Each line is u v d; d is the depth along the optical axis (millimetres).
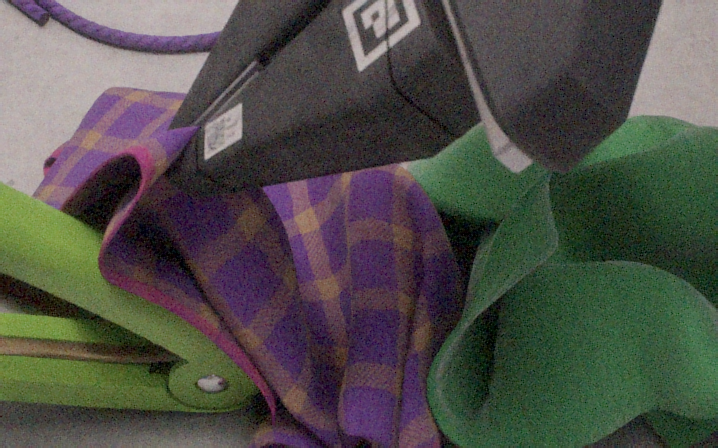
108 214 473
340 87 330
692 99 496
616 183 417
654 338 404
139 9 531
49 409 439
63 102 507
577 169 442
